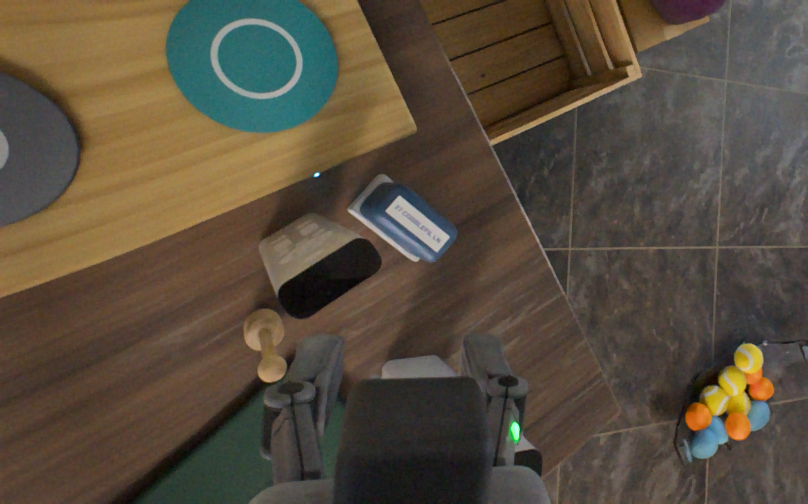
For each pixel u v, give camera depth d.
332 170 0.421
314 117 0.398
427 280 0.455
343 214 0.426
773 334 1.686
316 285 0.257
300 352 0.193
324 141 0.402
